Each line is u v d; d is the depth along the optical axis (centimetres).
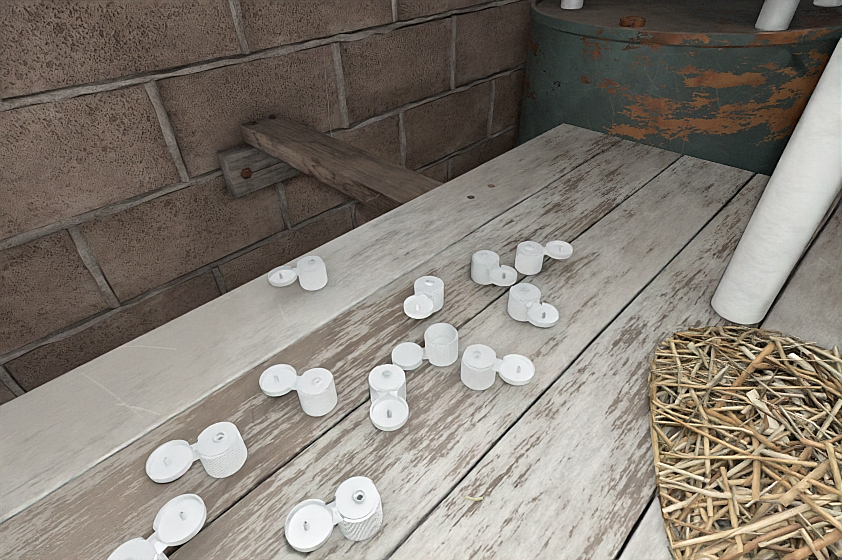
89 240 88.2
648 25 78.3
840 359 32.8
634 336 42.2
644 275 49.0
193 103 90.9
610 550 28.4
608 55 76.9
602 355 40.5
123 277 95.3
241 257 112.8
